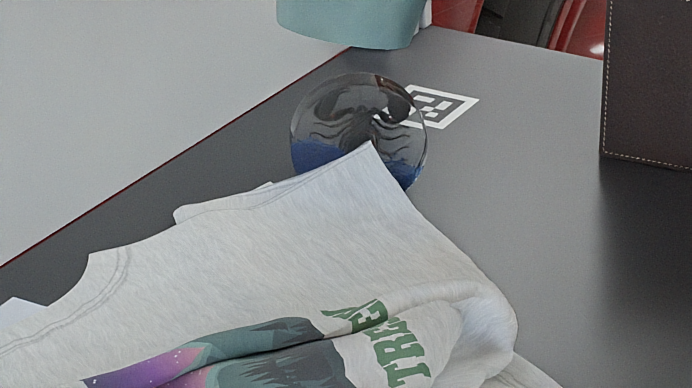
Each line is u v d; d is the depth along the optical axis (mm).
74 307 920
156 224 1008
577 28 1904
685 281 937
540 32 1743
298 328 863
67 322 906
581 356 872
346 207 1000
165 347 880
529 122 1124
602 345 881
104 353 879
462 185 1045
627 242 977
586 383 850
